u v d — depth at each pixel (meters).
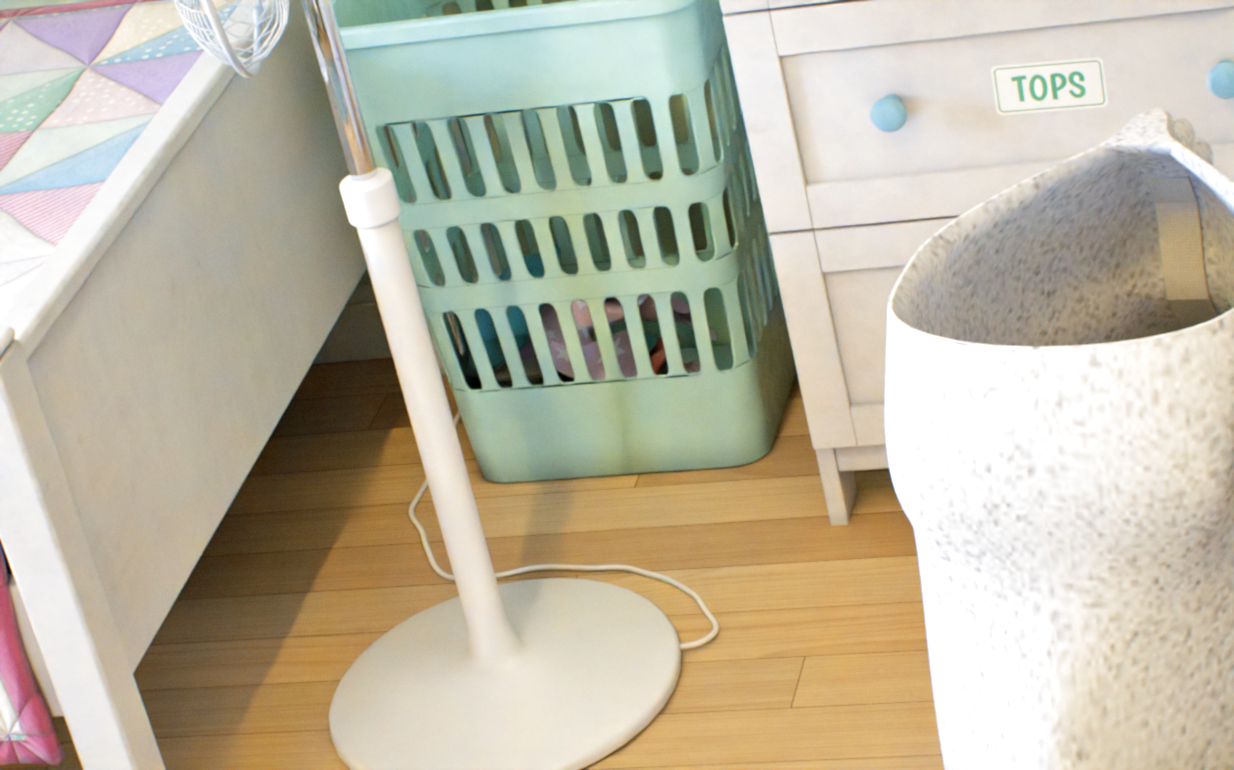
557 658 3.047
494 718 2.991
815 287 3.065
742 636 3.084
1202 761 2.089
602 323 3.296
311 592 3.328
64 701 2.750
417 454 3.541
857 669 2.994
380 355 3.761
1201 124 2.901
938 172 2.979
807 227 3.033
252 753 3.086
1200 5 2.834
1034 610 2.071
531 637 3.081
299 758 3.061
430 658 3.098
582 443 3.388
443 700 3.029
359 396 3.693
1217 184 2.196
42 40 3.465
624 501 3.356
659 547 3.260
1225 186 2.185
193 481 2.965
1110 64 2.890
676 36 3.096
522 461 3.417
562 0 3.448
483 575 3.006
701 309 3.261
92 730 2.760
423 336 2.887
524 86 3.155
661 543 3.266
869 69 2.943
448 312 3.646
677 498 3.338
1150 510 2.019
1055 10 2.866
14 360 2.612
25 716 2.765
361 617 3.264
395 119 3.207
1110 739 2.059
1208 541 2.039
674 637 3.078
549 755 2.943
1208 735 2.087
